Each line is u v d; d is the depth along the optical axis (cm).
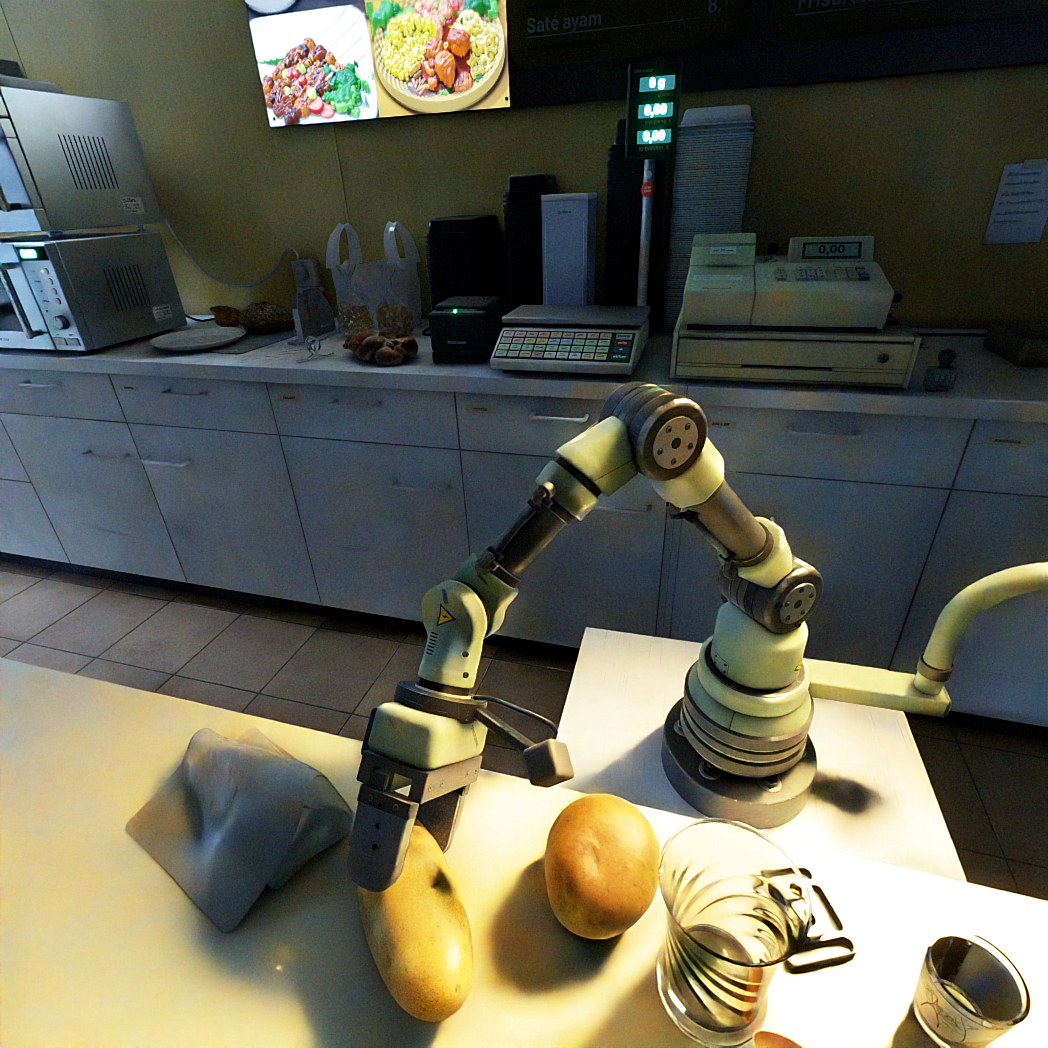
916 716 159.6
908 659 145.7
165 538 204.4
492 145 175.2
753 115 154.5
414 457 159.0
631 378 134.0
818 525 136.1
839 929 41.7
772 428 128.8
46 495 211.8
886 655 146.9
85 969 41.5
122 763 56.7
